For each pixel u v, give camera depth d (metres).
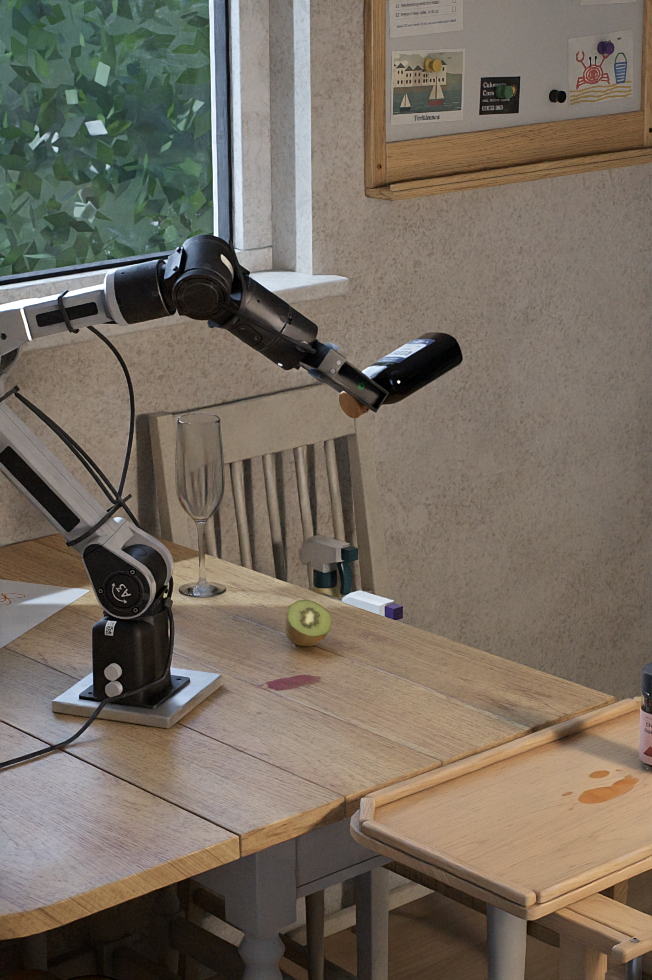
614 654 3.942
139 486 3.172
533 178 3.481
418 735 2.364
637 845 2.080
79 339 2.992
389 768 2.281
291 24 3.239
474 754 2.330
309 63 3.226
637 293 3.793
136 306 2.322
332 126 3.276
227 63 3.267
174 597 2.796
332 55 3.249
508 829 2.145
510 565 3.718
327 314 3.342
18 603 2.777
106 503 3.140
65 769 2.285
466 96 3.428
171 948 3.086
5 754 2.324
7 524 3.036
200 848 2.105
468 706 2.441
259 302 2.327
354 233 3.345
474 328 3.552
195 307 2.313
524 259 3.596
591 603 3.874
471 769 2.271
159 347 3.147
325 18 3.227
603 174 3.679
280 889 2.253
